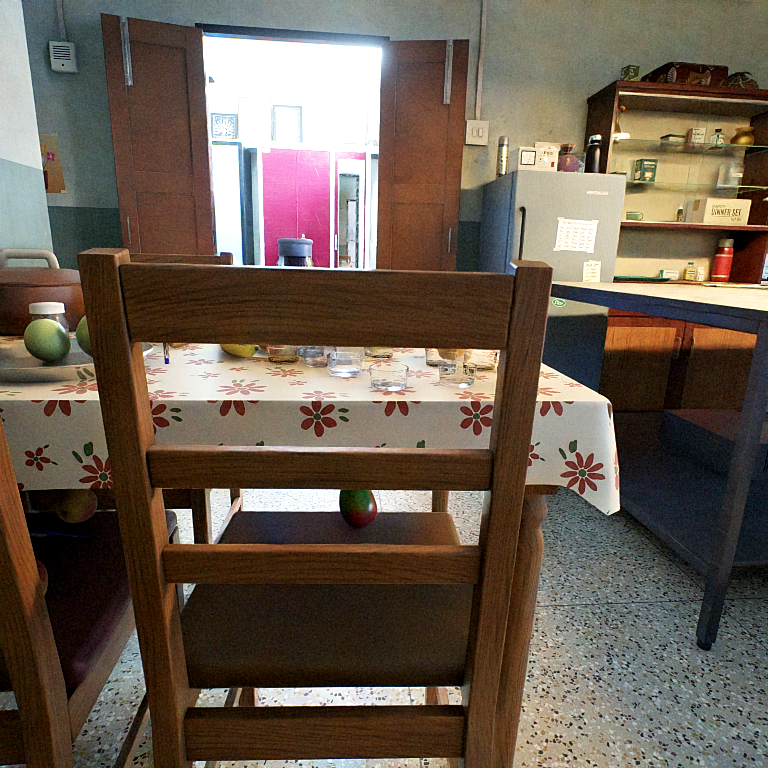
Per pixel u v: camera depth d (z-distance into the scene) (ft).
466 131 9.199
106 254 1.298
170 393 2.082
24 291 3.216
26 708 1.777
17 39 4.414
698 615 4.565
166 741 1.830
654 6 9.052
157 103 8.433
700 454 6.107
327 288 1.349
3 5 4.229
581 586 4.925
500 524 1.600
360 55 14.939
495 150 9.401
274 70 16.371
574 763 3.183
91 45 8.425
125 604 2.314
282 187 16.534
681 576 5.130
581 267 8.057
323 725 1.884
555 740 3.333
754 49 9.380
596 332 8.344
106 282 1.320
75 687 1.978
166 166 8.688
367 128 17.663
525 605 2.517
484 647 1.758
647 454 6.350
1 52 4.208
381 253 9.458
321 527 2.921
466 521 6.082
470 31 8.883
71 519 2.808
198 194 8.908
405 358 2.946
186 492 3.731
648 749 3.290
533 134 9.393
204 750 1.891
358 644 2.050
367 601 2.307
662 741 3.348
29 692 1.756
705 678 3.870
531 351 1.421
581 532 5.911
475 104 9.178
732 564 4.094
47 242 4.882
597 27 9.051
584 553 5.486
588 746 3.298
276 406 2.018
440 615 2.230
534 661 3.985
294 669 1.942
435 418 2.087
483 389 2.295
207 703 3.529
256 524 2.933
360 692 3.655
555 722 3.463
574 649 4.121
